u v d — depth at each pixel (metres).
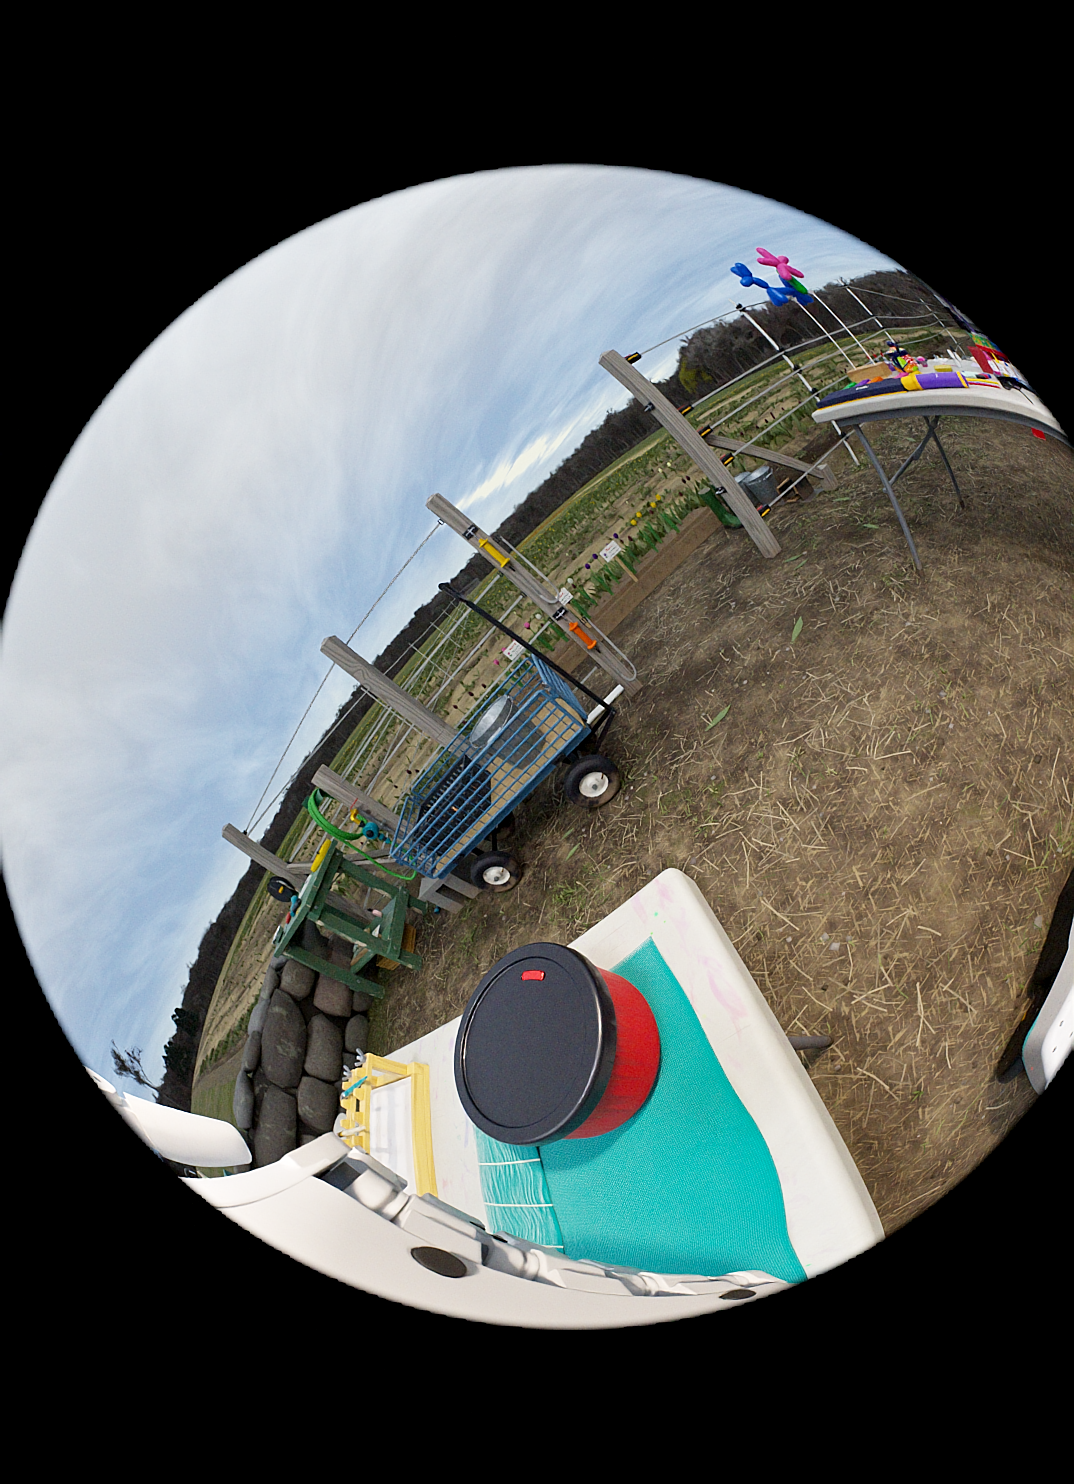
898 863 0.674
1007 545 0.633
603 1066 0.156
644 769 1.658
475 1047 0.220
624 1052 0.174
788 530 1.932
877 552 1.244
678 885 0.293
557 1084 0.161
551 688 1.378
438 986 1.732
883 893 0.665
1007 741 0.538
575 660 3.121
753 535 1.856
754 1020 0.180
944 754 0.697
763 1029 0.173
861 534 1.385
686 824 1.292
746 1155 0.112
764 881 0.942
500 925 1.704
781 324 33.871
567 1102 0.146
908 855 0.663
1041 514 0.424
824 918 0.749
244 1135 0.645
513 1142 0.140
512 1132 0.146
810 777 1.019
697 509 3.000
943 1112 0.200
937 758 0.710
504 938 1.618
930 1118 0.216
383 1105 0.319
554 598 1.818
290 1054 1.356
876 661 1.023
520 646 3.036
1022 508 0.535
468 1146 0.224
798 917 0.803
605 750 1.995
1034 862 0.360
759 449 1.649
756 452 1.657
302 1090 1.207
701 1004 0.211
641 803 1.537
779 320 32.127
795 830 0.961
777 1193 0.079
